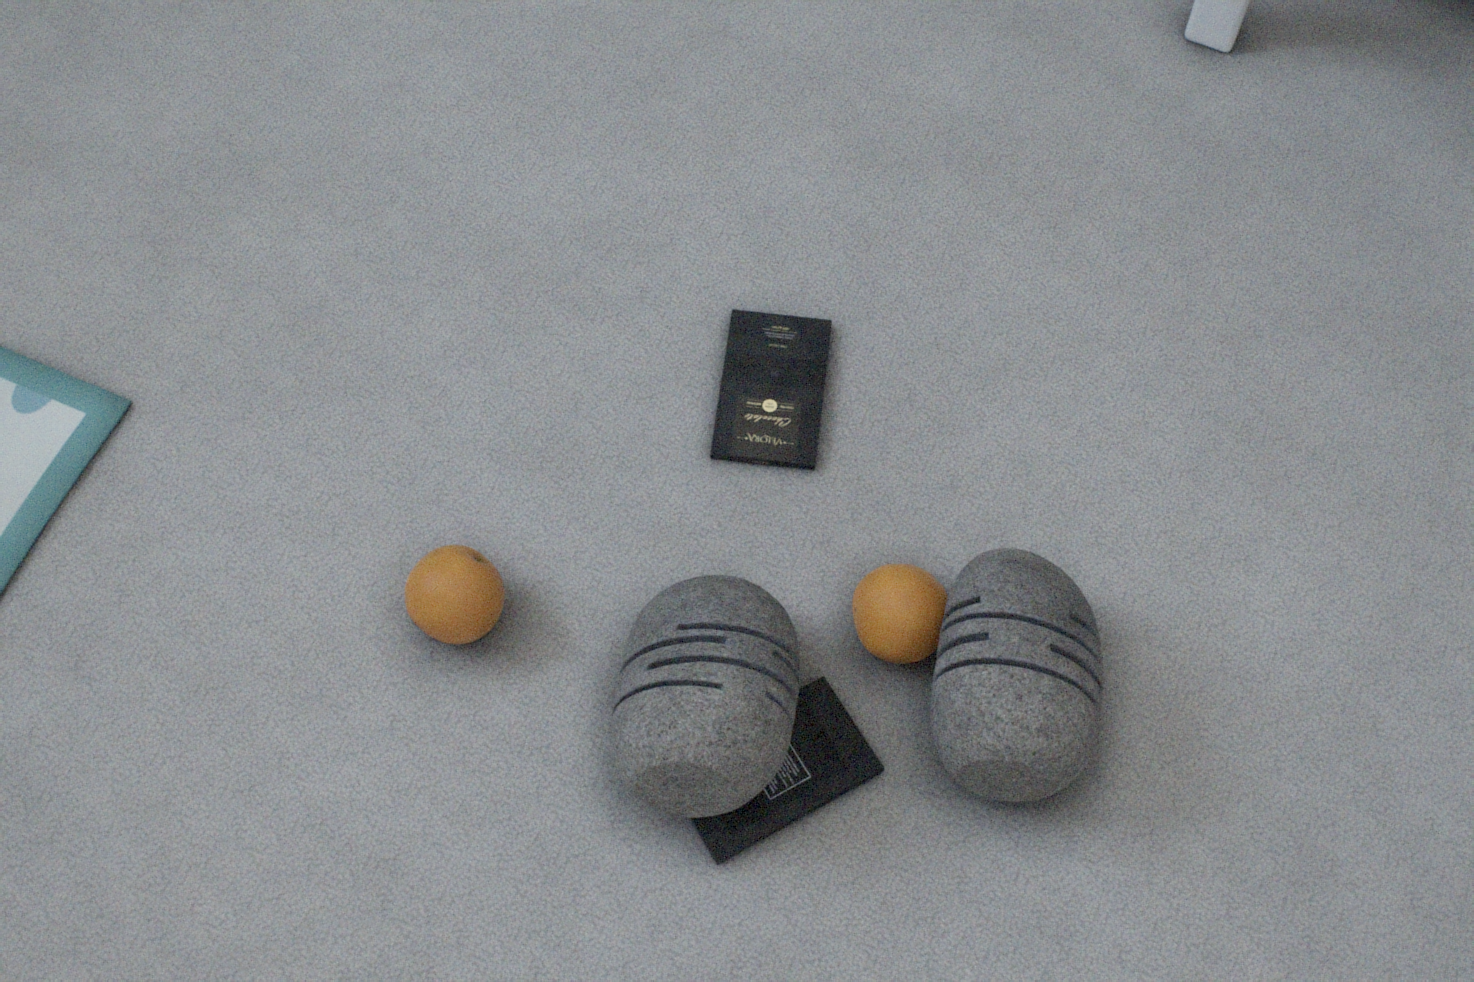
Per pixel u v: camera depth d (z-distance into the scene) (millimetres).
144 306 1384
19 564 1269
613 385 1349
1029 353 1365
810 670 1235
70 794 1187
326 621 1252
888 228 1423
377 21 1532
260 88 1494
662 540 1285
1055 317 1382
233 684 1228
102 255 1408
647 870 1165
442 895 1156
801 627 1251
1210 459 1320
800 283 1396
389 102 1487
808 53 1515
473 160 1456
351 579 1268
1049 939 1143
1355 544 1285
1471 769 1199
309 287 1393
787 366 1347
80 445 1314
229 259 1406
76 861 1164
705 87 1495
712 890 1158
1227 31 1494
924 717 1218
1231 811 1185
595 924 1147
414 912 1150
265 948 1137
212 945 1138
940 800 1189
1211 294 1393
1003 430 1331
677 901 1155
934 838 1176
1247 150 1466
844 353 1364
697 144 1465
